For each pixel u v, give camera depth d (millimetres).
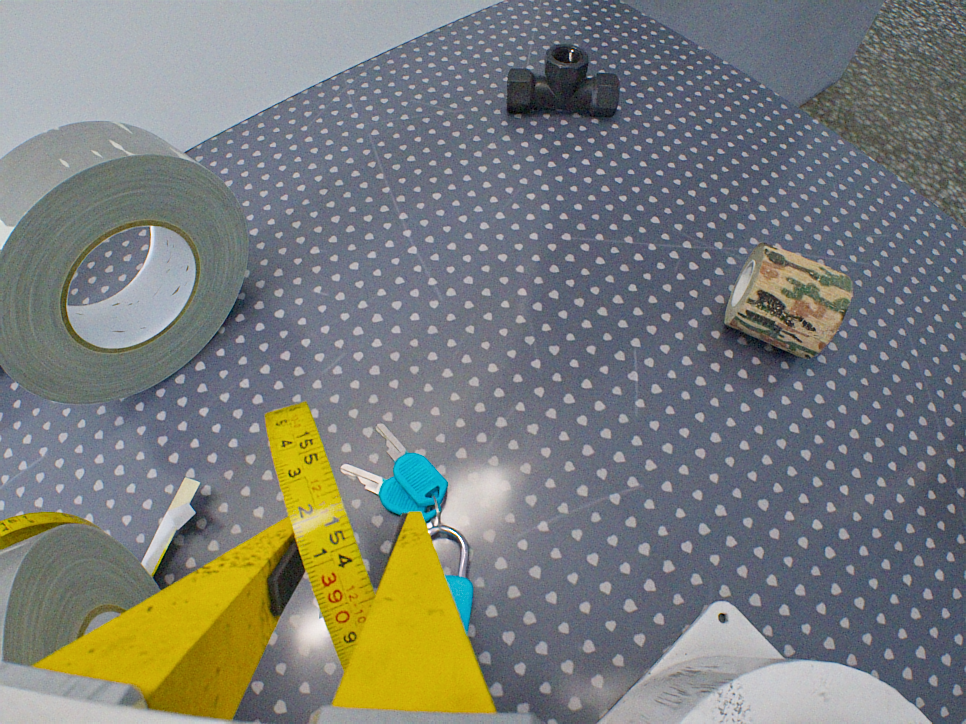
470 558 252
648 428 283
